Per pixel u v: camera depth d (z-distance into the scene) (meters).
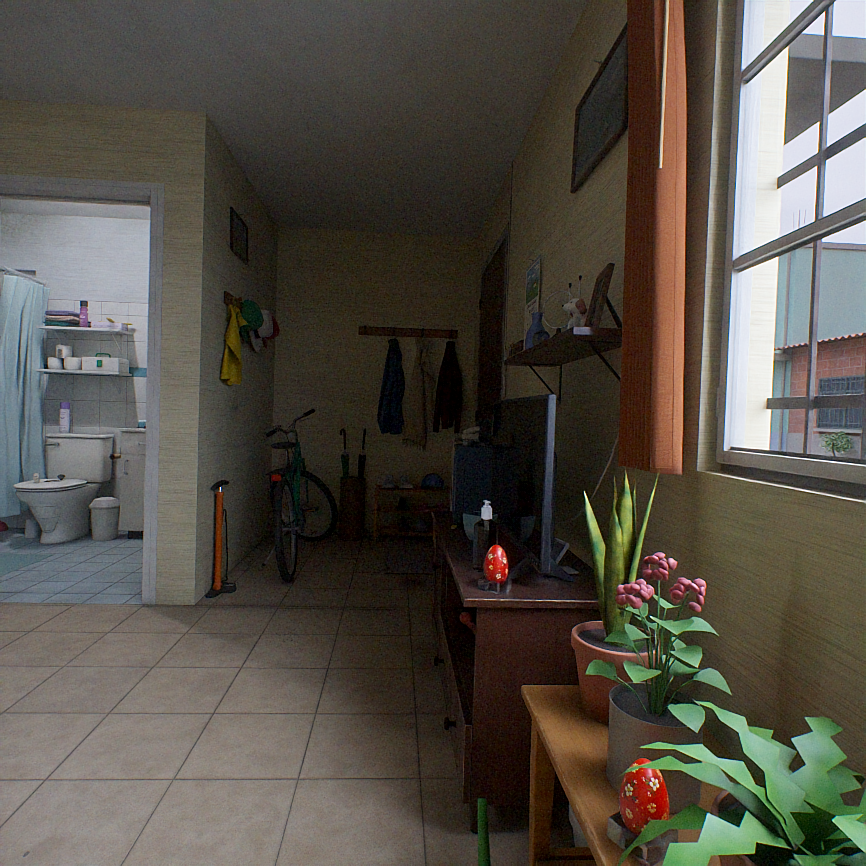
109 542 4.040
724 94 1.128
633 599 0.797
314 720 1.808
